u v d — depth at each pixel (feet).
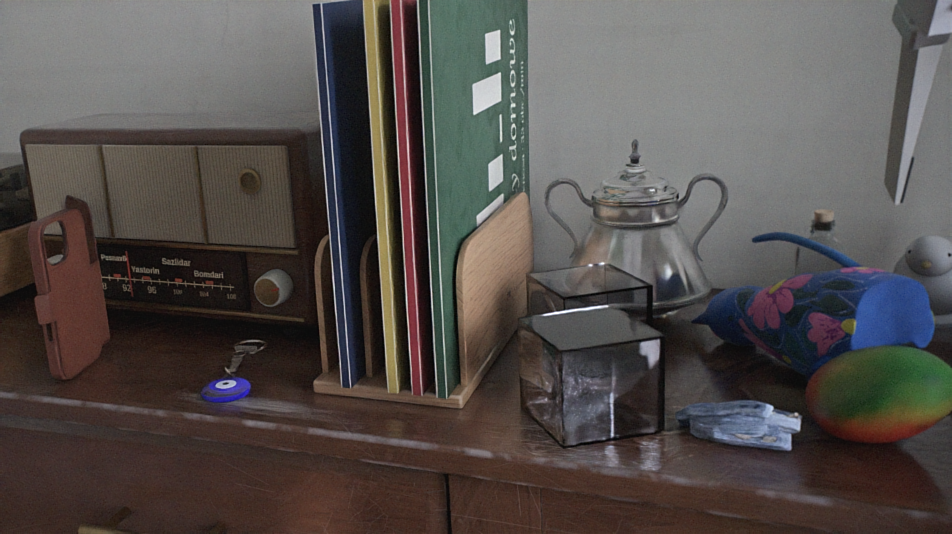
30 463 2.988
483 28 2.677
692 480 2.112
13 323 3.563
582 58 3.381
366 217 2.675
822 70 3.104
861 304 2.266
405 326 2.599
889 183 1.722
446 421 2.467
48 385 2.934
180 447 2.731
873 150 3.110
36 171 3.443
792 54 3.124
